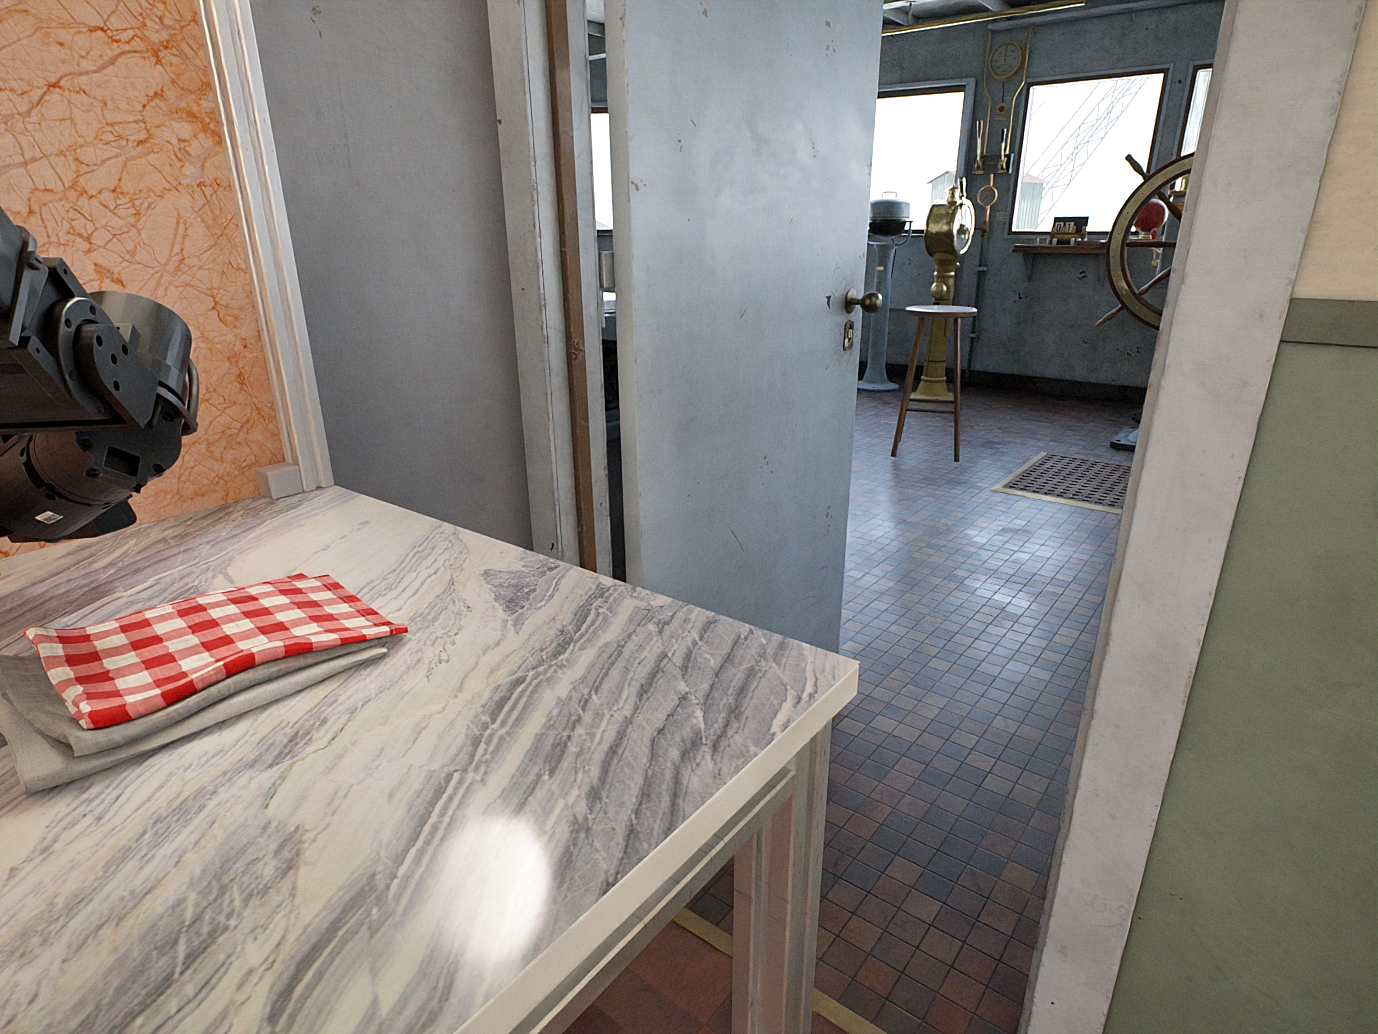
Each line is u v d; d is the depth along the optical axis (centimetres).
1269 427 62.7
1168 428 66.3
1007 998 116.2
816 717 42.6
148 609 50.9
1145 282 491.4
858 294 171.6
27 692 40.5
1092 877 82.3
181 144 64.2
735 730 39.7
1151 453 67.7
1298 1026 74.7
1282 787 69.6
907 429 447.2
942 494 337.4
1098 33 469.9
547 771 36.7
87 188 60.0
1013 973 120.1
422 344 101.7
